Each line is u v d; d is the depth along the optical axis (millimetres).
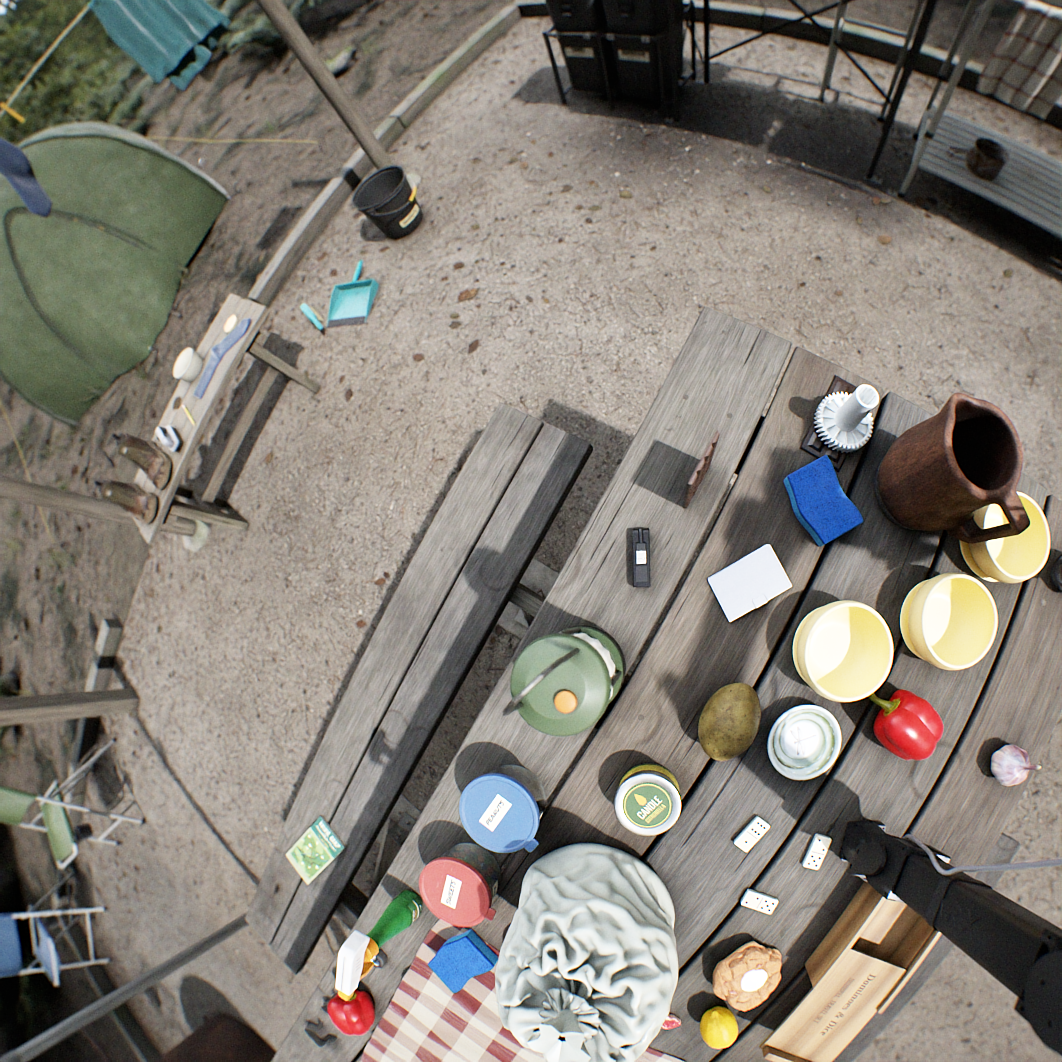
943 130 1073
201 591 1806
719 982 416
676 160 1536
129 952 1672
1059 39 472
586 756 554
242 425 1652
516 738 582
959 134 1052
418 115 2054
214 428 1973
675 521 577
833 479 505
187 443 1350
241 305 1410
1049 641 404
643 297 1460
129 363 2301
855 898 416
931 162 1076
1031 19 481
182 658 1786
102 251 1949
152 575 1953
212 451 1945
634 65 1420
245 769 1581
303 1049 565
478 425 1536
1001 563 439
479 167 1809
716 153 1495
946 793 415
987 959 172
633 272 1488
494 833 501
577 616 590
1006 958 159
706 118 1542
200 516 1524
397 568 1526
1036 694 398
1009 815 378
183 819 1652
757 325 1337
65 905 1884
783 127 1438
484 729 595
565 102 1760
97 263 1956
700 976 451
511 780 508
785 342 575
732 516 559
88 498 1326
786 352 573
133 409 2268
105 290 2034
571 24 1324
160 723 1781
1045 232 1058
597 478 1394
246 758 1587
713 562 556
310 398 1793
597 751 552
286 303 1988
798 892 445
